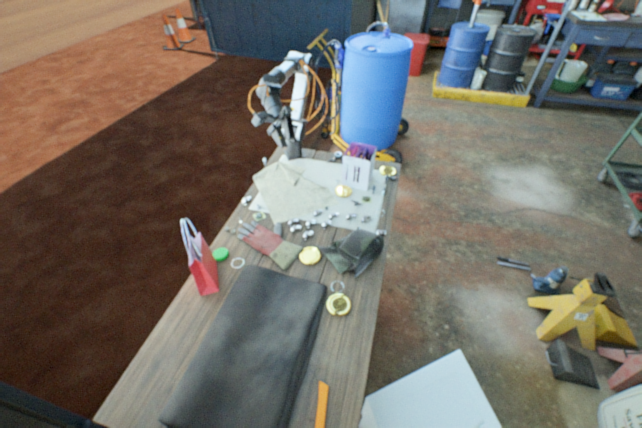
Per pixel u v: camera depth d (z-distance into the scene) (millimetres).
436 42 4729
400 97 2435
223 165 2750
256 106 3549
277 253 1035
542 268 1961
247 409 714
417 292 1842
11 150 2924
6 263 2004
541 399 1444
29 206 2382
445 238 2138
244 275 951
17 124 3270
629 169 2447
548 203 2385
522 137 3057
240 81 4050
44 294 1844
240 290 905
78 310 1771
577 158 2804
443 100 3635
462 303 1791
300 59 1178
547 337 1627
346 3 3611
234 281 975
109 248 2089
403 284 1881
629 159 2792
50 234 2179
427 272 1941
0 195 2472
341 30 3795
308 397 746
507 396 1453
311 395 749
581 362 1521
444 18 4942
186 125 3248
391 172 1352
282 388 745
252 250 1062
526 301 1799
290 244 1061
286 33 4074
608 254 2038
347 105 2531
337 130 2876
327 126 2793
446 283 1885
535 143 2981
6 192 2498
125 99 3683
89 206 2380
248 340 822
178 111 3468
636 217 2077
